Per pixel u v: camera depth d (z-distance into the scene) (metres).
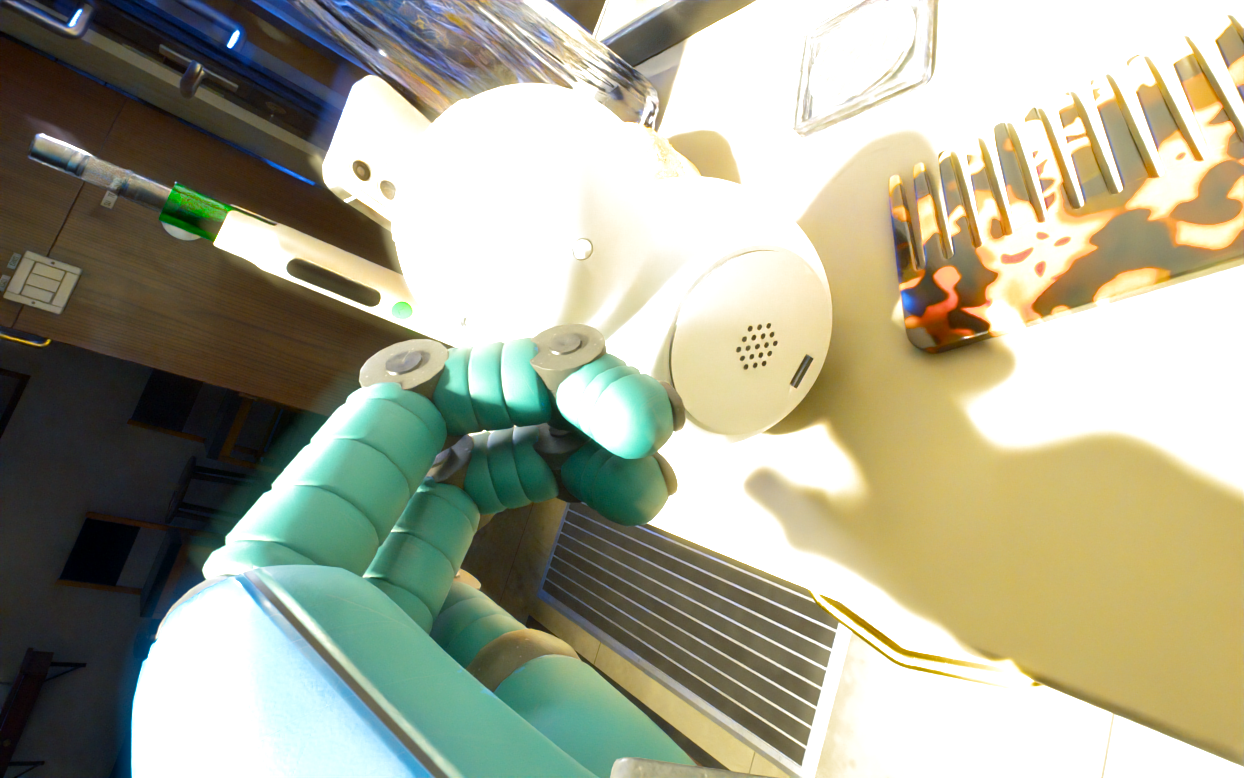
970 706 0.823
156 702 0.060
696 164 0.285
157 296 1.281
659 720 1.182
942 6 0.210
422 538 0.107
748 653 1.089
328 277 0.291
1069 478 0.137
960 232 0.172
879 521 0.165
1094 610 0.126
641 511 0.109
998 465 0.148
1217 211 0.130
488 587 1.775
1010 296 0.156
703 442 0.171
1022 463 0.145
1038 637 0.131
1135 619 0.121
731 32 0.303
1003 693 0.801
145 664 0.068
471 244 0.124
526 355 0.112
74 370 3.632
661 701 1.195
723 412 0.163
